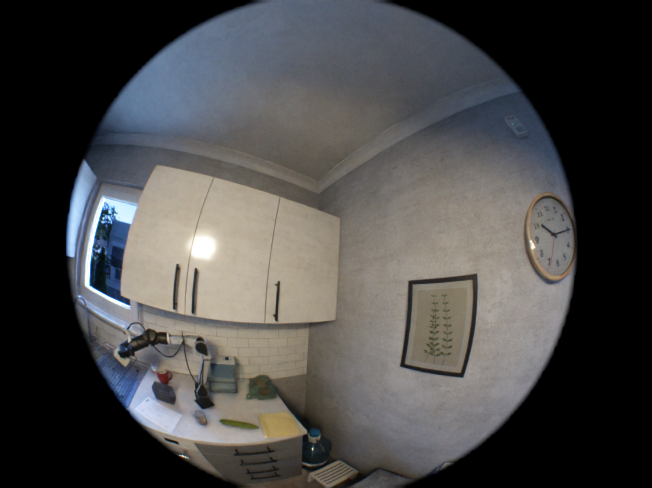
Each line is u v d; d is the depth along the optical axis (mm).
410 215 676
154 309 552
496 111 197
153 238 443
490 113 237
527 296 173
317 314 883
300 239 908
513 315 206
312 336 1117
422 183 633
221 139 840
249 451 204
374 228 855
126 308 418
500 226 312
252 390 604
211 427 228
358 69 406
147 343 278
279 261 813
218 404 419
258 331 950
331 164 1171
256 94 548
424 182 623
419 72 320
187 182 569
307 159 1127
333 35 220
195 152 831
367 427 467
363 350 719
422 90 422
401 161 749
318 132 863
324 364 929
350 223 1032
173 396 279
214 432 206
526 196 195
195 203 593
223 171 982
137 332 404
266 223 805
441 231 535
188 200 571
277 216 848
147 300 377
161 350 494
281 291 788
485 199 368
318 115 729
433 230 568
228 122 707
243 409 456
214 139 823
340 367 807
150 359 403
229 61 285
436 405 292
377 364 622
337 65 397
